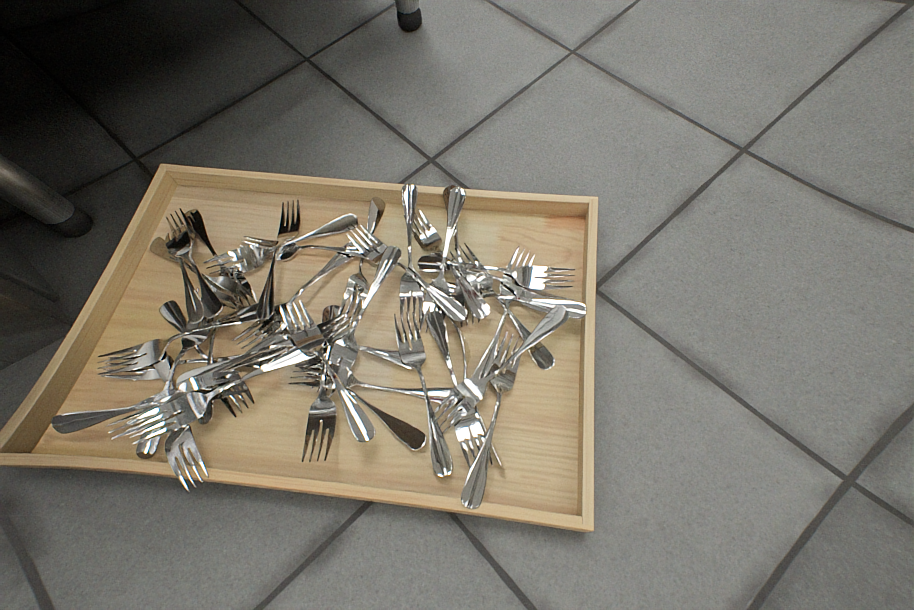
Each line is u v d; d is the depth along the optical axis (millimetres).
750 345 533
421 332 549
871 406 500
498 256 588
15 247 636
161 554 476
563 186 643
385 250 553
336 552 466
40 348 577
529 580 447
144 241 615
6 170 562
